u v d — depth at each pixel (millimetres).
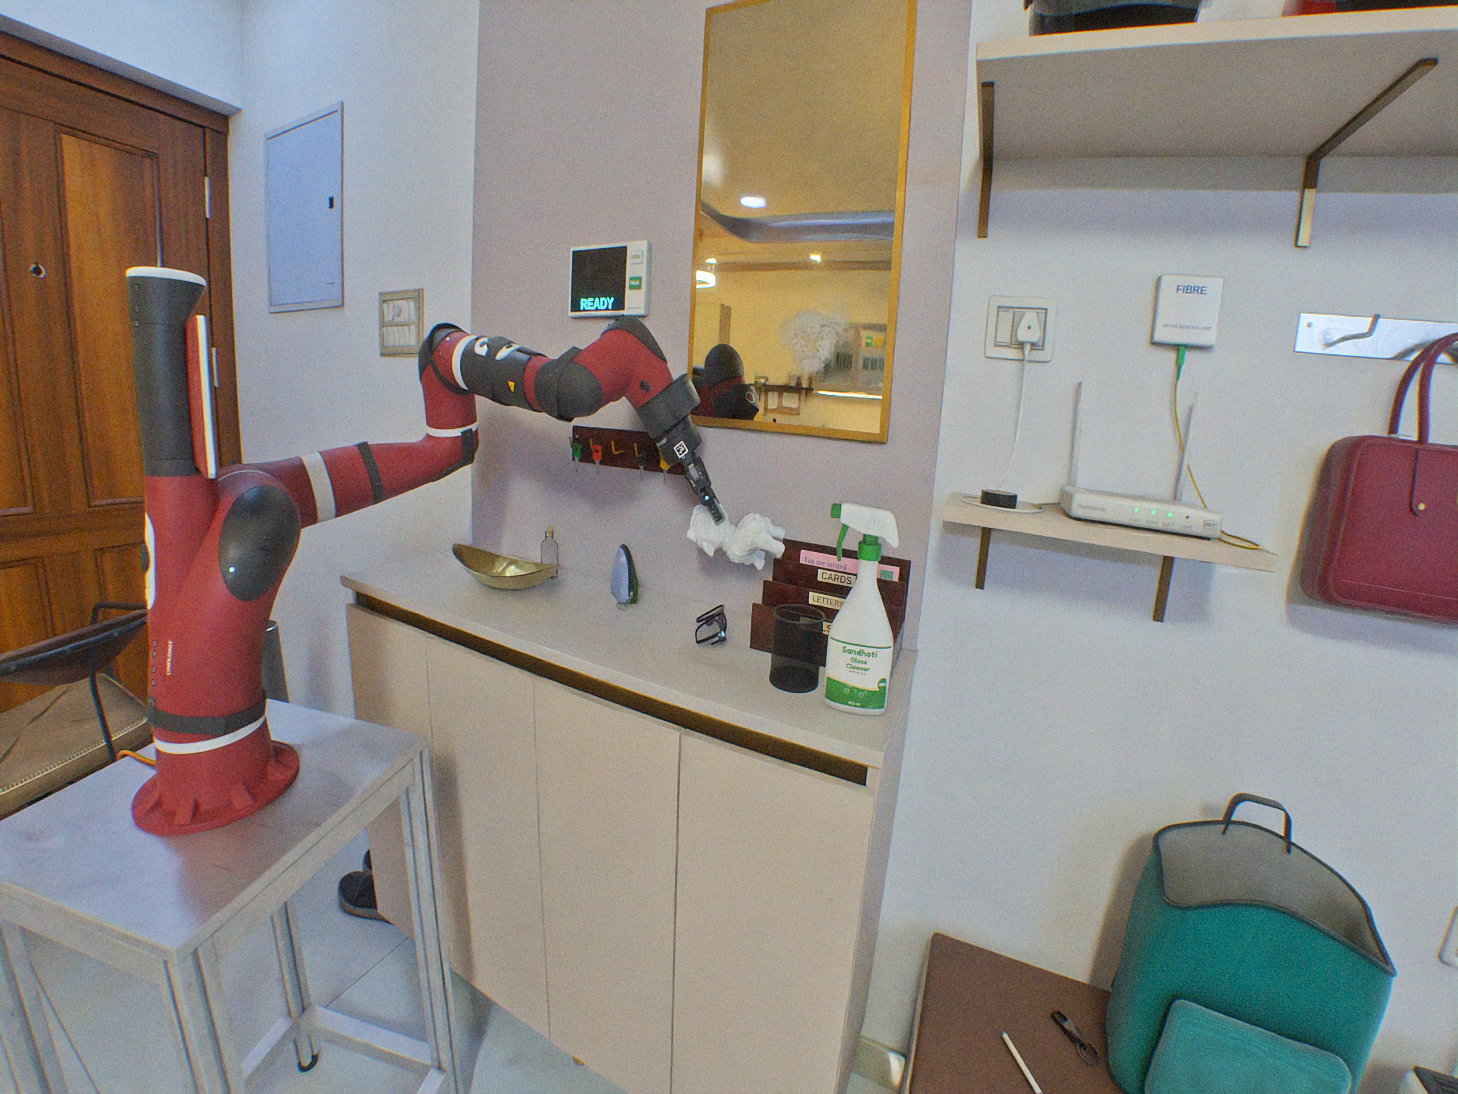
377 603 1204
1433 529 630
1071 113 720
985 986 939
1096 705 934
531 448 1361
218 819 666
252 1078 950
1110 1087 772
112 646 1223
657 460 1198
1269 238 749
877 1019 1192
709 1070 916
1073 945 996
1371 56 511
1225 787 861
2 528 1454
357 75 1511
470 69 1327
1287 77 569
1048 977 956
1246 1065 645
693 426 1001
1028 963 1036
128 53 1491
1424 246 672
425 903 946
